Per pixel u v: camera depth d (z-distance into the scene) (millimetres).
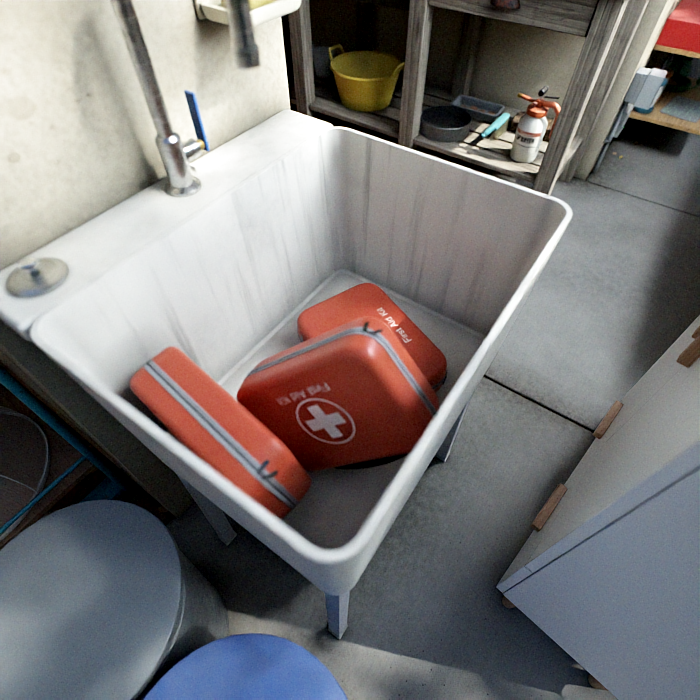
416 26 1653
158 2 559
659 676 714
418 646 1017
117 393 624
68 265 547
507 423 1376
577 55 1917
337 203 876
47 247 568
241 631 1034
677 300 1712
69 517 733
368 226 879
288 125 777
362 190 832
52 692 591
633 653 730
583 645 848
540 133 1761
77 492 1236
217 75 677
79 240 577
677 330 1617
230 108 725
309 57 2052
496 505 1218
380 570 1116
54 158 541
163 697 588
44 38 480
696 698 674
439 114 2092
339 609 745
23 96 487
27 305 505
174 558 696
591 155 2143
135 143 618
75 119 541
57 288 522
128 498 1225
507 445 1330
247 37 410
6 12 445
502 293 793
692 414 496
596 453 997
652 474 479
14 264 548
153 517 735
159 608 652
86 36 511
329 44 2551
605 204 2107
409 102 1866
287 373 563
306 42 1994
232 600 1073
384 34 2334
